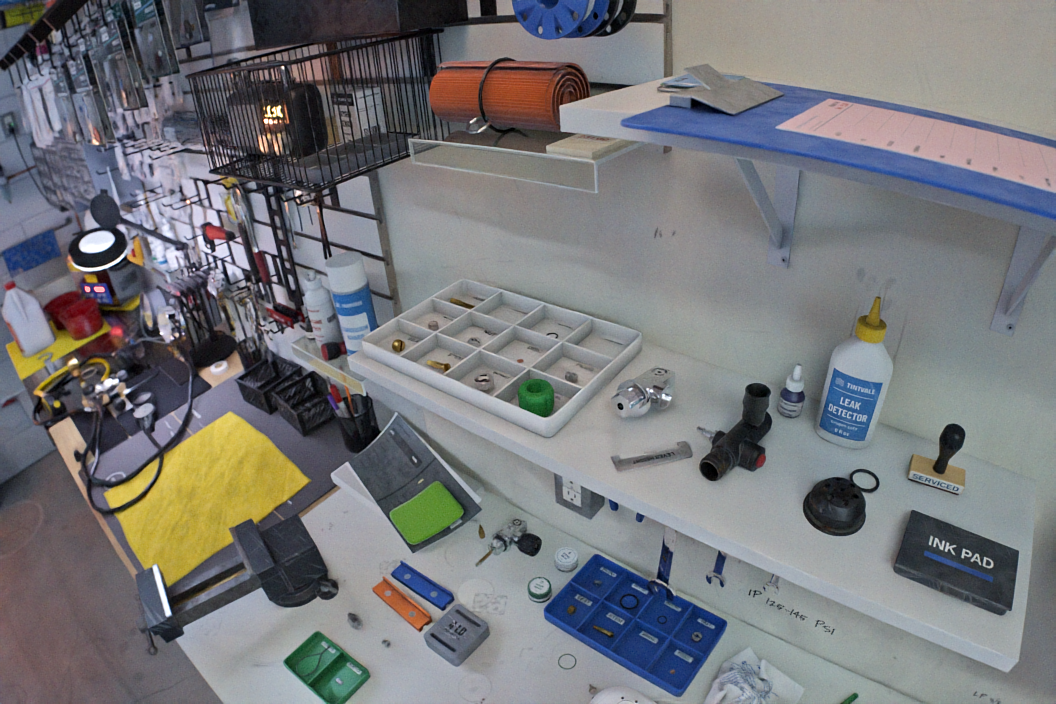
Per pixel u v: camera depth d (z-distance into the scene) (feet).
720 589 2.999
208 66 3.656
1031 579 1.806
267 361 5.072
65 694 5.389
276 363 5.139
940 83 1.377
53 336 6.342
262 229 4.184
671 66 1.878
